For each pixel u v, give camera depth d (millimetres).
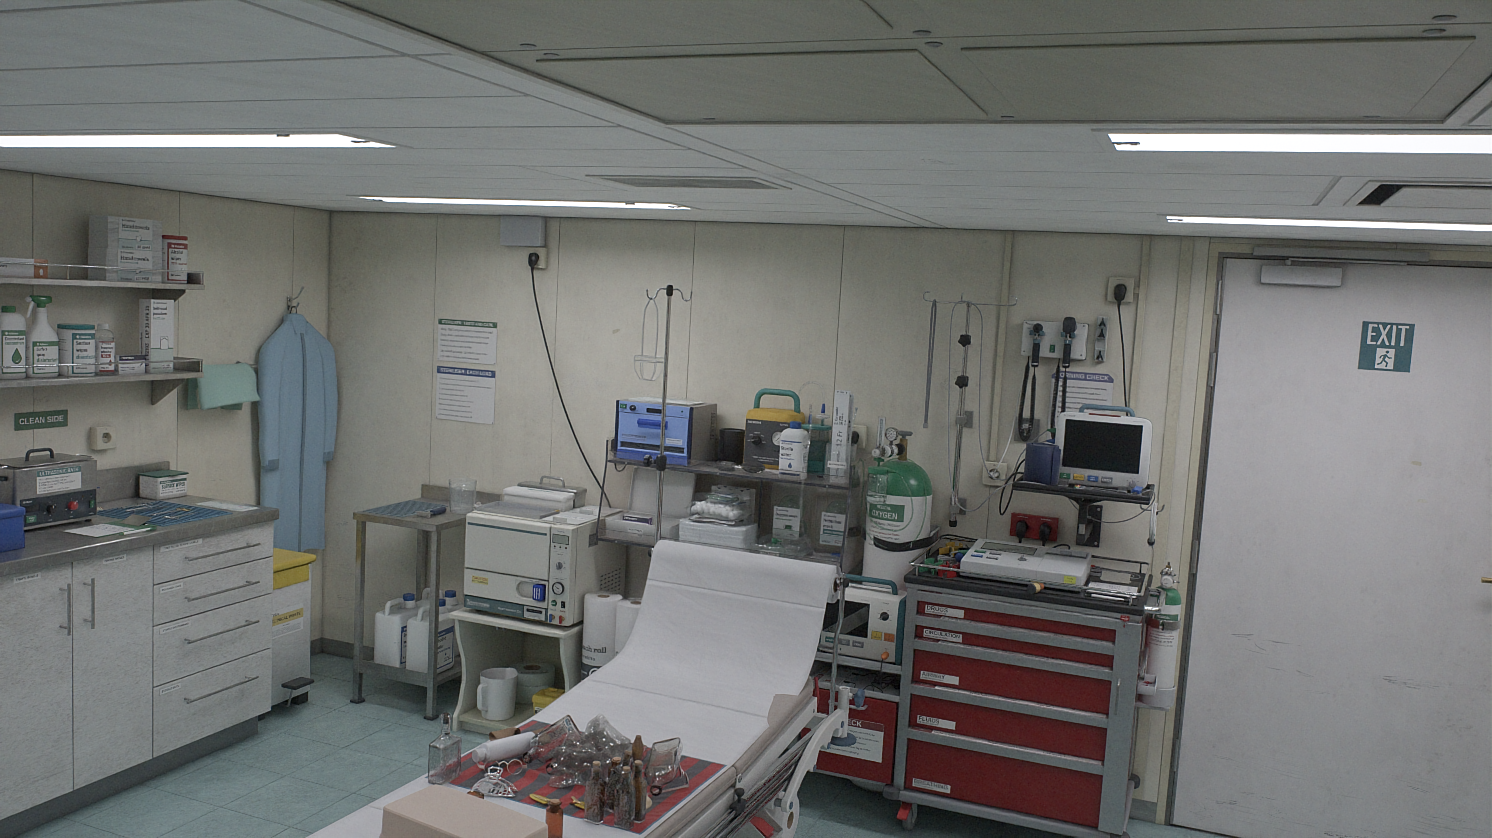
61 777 3610
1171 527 4018
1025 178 2539
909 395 4331
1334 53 1221
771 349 4522
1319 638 3870
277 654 4622
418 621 4750
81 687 3650
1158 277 3978
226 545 4154
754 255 4521
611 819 2586
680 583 3675
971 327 4228
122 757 3816
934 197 3096
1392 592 3779
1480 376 3645
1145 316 4003
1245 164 2119
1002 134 1931
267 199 4708
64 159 3352
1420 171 2074
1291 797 3936
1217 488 3957
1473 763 3725
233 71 1722
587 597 4414
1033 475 3787
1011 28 1213
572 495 4674
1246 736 3976
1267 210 2928
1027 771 3722
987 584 3727
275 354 4920
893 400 4355
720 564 3642
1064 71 1392
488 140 2390
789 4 1150
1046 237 4108
